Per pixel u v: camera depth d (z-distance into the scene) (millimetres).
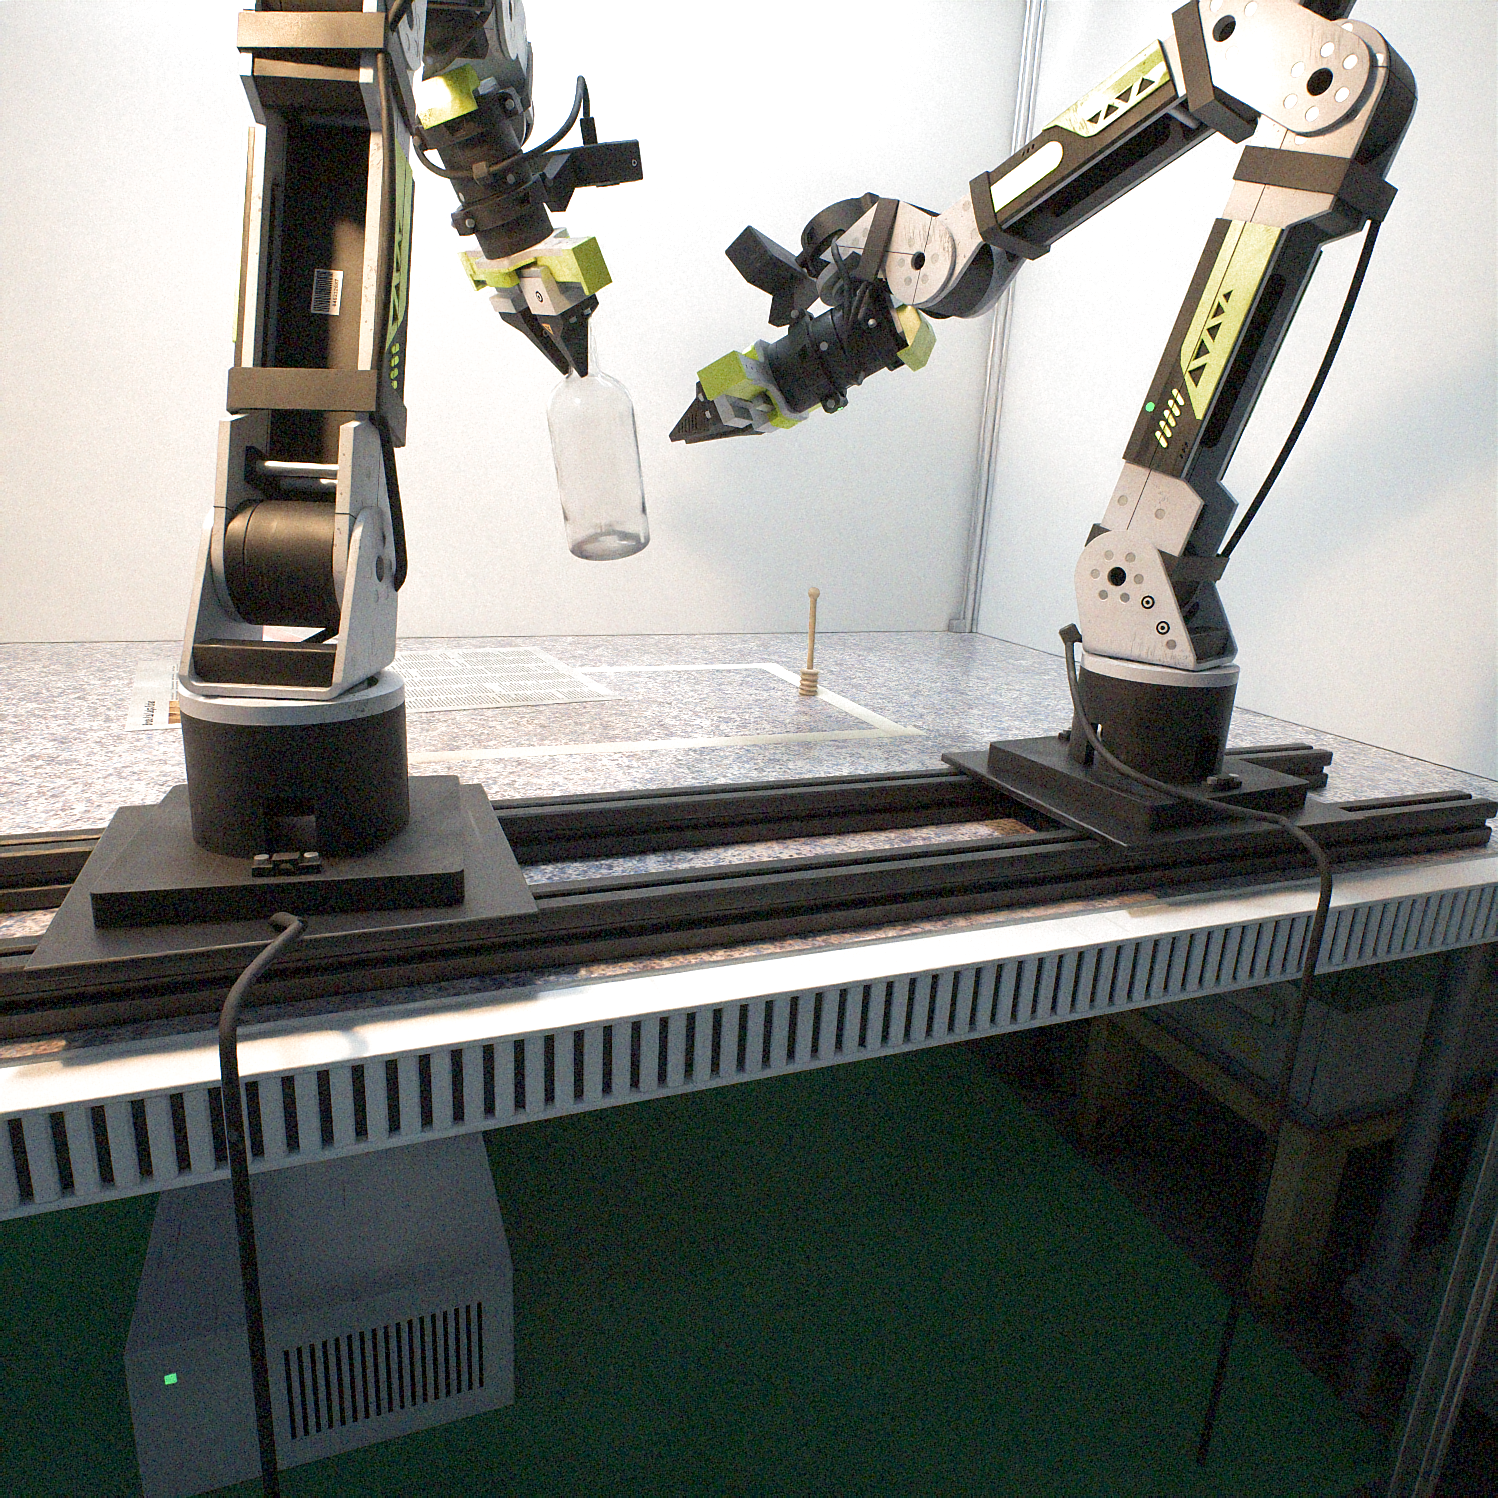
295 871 421
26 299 1032
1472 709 870
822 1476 910
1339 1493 927
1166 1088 1928
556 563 1299
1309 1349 1354
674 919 482
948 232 667
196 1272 895
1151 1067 1995
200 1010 407
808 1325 1070
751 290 1297
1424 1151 1131
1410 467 908
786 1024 464
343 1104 396
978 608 1529
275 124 469
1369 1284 1194
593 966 465
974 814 686
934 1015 499
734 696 1028
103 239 1042
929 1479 912
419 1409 926
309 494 487
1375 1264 1185
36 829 592
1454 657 882
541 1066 424
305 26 441
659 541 1341
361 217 492
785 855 610
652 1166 1300
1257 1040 1403
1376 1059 1333
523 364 1221
